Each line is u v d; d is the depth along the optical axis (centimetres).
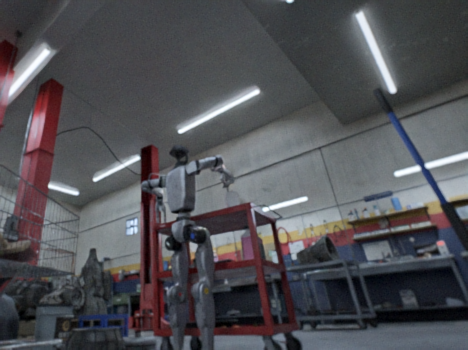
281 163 779.2
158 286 212.4
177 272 187.7
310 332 380.5
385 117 650.0
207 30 564.2
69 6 424.0
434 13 444.8
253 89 717.0
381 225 592.8
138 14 528.3
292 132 786.3
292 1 417.8
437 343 205.5
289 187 744.2
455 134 561.6
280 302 645.6
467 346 178.9
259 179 807.3
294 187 735.6
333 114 728.6
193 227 183.2
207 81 686.3
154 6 516.1
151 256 725.2
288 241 699.9
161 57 617.7
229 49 606.7
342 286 603.4
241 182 842.2
